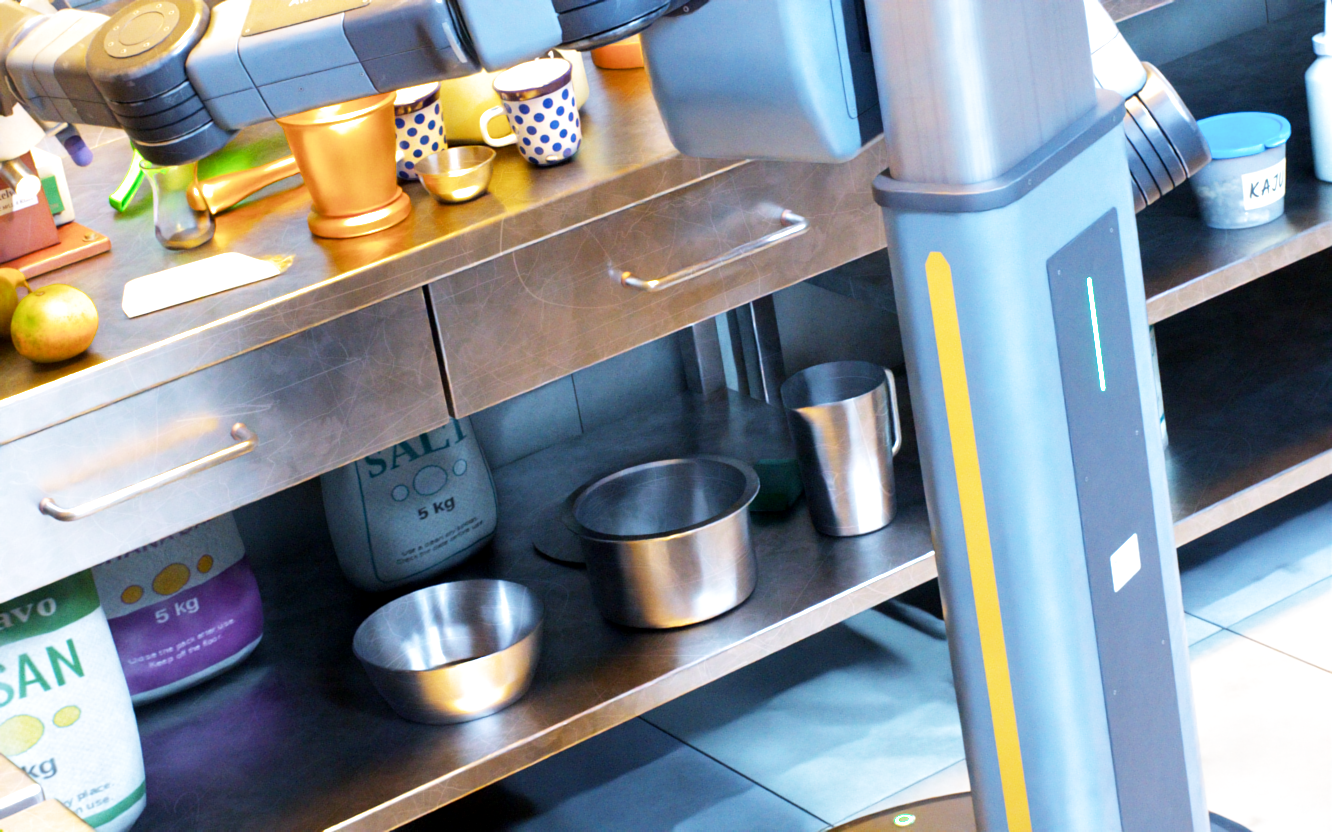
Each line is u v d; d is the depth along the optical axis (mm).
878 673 4046
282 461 3154
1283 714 3782
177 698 3619
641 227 3320
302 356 3139
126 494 3019
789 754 3894
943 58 2473
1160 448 2740
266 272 3162
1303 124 4187
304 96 2511
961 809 3182
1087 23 2767
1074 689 2654
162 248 3296
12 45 2630
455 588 3582
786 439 3997
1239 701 3828
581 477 3996
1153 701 2761
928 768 3807
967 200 2493
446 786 3347
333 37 2467
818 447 3661
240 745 3487
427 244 3170
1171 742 2796
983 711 2689
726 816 3784
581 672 3509
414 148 3330
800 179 3416
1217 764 3703
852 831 3179
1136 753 2743
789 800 3794
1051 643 2633
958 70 2475
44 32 2615
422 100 3308
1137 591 2720
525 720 3428
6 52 2630
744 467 3634
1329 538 4177
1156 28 4535
